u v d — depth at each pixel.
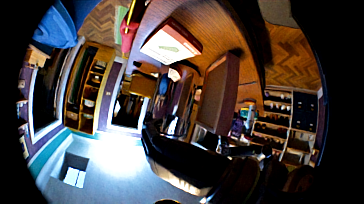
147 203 1.016
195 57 0.237
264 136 1.321
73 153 1.139
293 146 0.656
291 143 0.730
